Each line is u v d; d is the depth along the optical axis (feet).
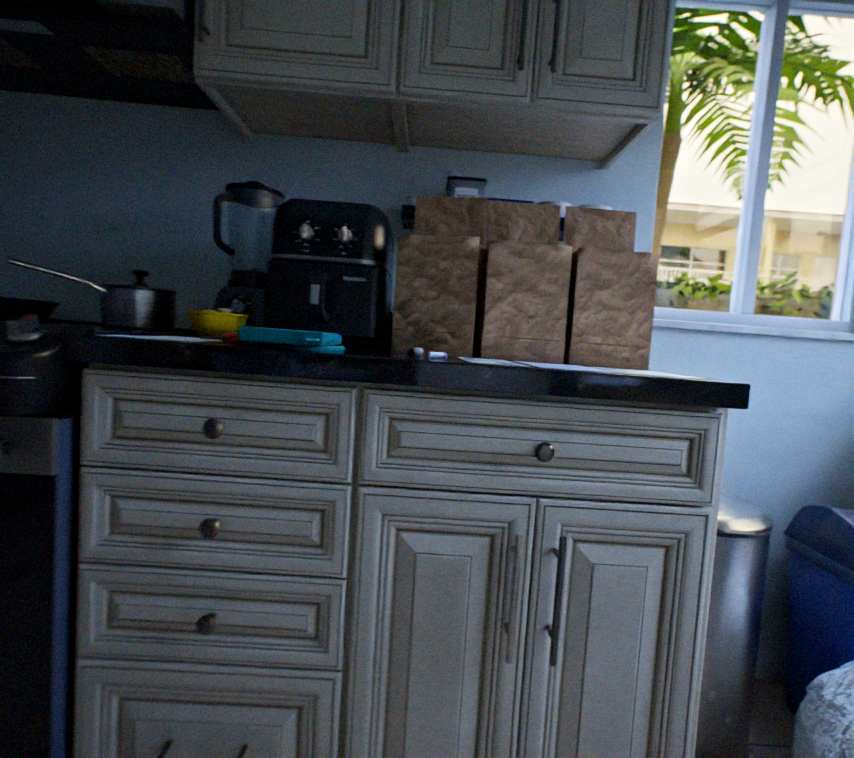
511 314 3.290
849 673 3.069
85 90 4.238
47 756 2.452
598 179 4.540
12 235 4.464
